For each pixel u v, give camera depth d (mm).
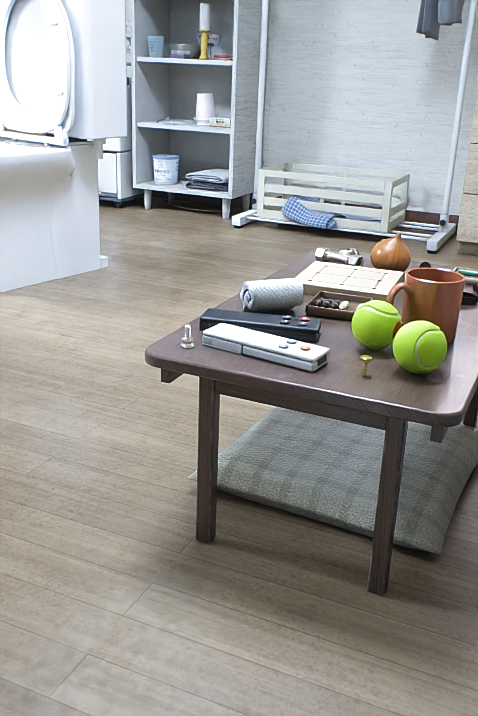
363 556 1122
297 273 1430
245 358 1012
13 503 1217
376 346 1041
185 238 3050
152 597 1018
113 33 2263
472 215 2862
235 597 1025
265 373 966
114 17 2251
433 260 2866
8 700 848
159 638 947
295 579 1065
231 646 939
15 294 2259
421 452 1301
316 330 1073
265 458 1257
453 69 3141
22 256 2306
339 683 890
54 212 2357
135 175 3517
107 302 2222
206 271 2590
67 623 966
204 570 1076
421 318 1074
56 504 1219
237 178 3372
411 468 1239
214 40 3352
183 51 3288
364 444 1314
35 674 885
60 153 2240
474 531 1194
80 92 2255
